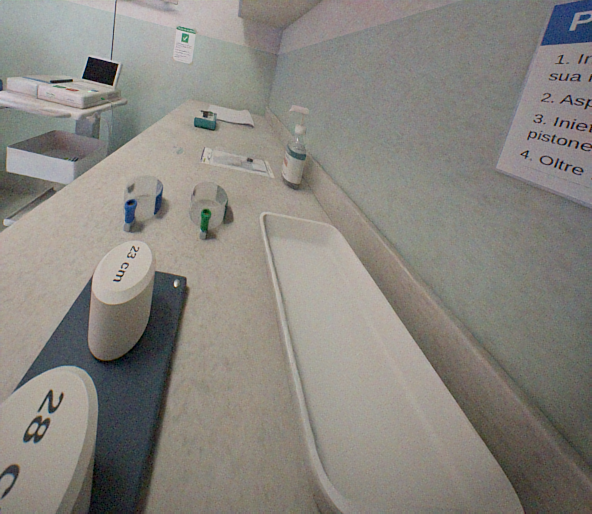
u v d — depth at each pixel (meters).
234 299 0.249
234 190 0.472
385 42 0.392
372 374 0.211
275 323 0.235
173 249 0.294
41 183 1.480
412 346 0.211
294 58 0.974
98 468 0.126
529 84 0.191
